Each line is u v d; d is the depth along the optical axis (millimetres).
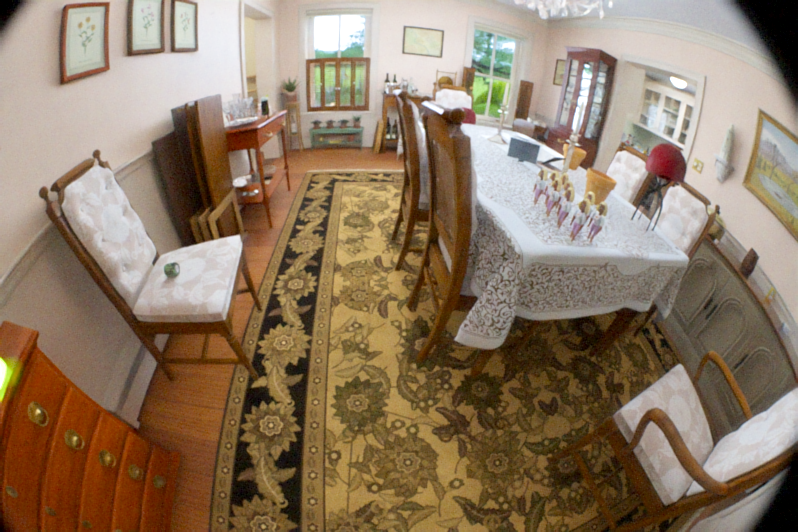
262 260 1749
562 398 1052
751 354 500
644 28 1007
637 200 1247
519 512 692
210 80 1432
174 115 1060
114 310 847
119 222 716
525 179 1014
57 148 428
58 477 200
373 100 3412
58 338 505
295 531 651
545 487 751
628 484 652
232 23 1437
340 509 734
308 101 3336
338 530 672
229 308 898
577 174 1242
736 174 703
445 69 3130
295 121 3533
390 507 747
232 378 1098
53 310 494
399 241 1948
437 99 2188
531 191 913
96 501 287
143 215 1045
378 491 793
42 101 268
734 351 665
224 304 833
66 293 567
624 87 1731
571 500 682
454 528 676
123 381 793
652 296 764
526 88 3226
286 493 758
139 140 911
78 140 526
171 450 765
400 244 1920
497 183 933
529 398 1069
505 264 647
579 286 697
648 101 2745
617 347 1253
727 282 786
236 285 1019
